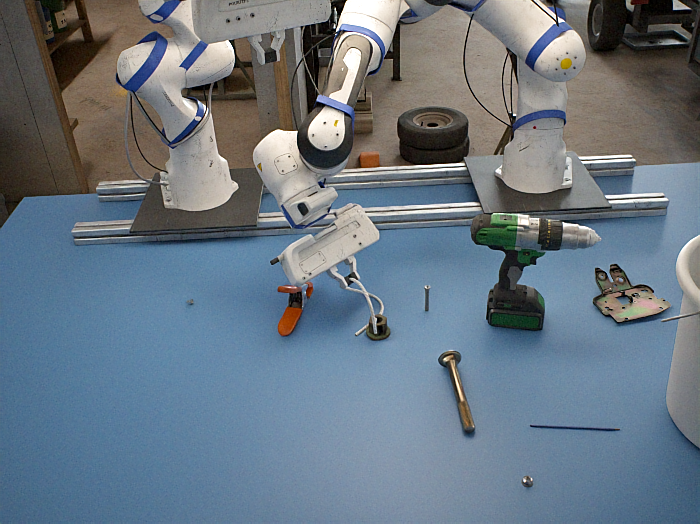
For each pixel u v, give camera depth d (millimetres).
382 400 1176
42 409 1193
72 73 5458
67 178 3642
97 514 1013
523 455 1068
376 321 1351
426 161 3821
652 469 1036
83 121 4629
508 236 1206
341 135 1210
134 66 1434
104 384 1238
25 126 3474
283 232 1625
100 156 4162
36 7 3256
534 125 1569
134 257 1576
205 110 1553
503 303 1287
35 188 3674
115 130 4479
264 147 1288
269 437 1120
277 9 970
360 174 1779
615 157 1797
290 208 1283
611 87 4726
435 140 3739
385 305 1391
